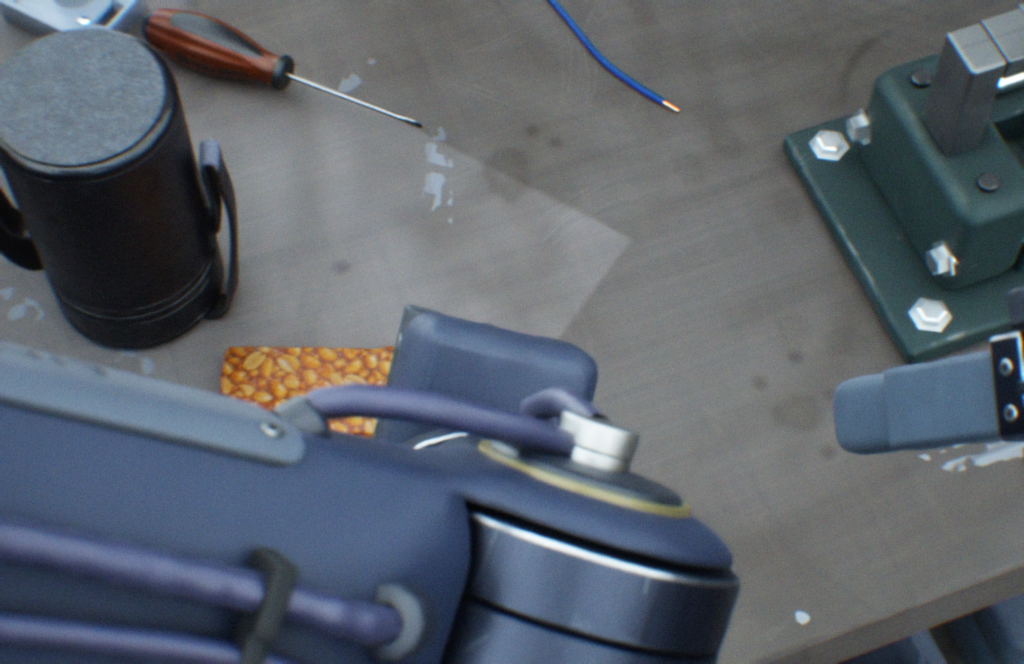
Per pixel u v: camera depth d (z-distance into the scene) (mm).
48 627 265
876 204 843
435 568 308
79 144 705
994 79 744
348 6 920
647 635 320
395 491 310
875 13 920
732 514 773
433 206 856
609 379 807
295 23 913
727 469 784
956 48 742
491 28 913
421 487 314
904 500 777
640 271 837
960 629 1461
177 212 751
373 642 291
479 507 327
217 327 820
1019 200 773
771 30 913
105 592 274
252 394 785
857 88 894
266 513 293
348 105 887
